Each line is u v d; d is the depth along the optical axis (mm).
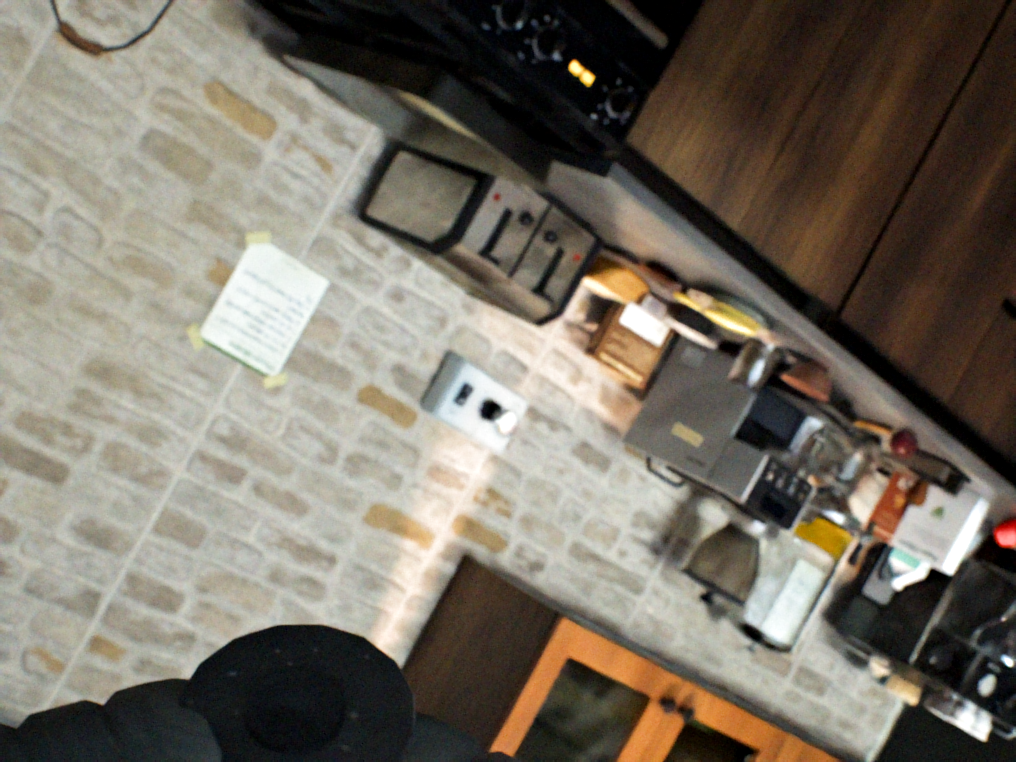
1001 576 4434
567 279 3315
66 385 3069
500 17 2617
